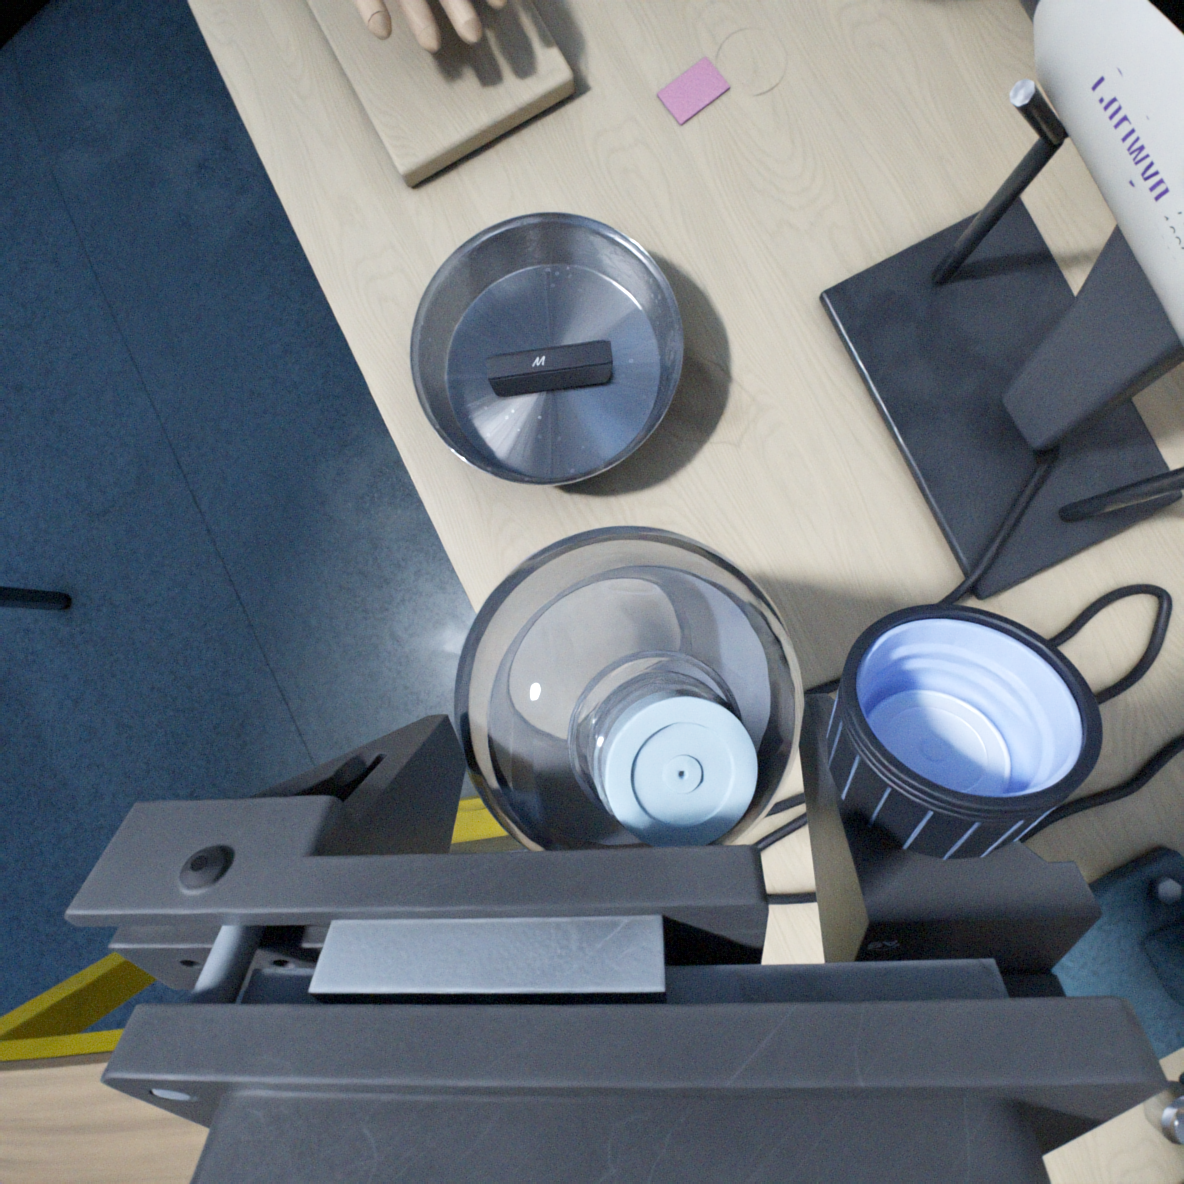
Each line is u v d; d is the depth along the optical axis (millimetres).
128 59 1335
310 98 400
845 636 371
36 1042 450
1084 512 336
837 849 107
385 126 380
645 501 380
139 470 1303
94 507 1306
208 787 1273
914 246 365
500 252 361
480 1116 61
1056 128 247
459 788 136
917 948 96
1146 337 247
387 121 380
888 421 364
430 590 1261
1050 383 302
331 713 1264
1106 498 318
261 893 77
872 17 382
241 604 1282
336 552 1274
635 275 357
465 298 371
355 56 382
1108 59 197
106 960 593
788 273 380
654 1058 60
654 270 343
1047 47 213
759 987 70
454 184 393
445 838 126
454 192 393
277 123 400
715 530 377
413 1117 62
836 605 372
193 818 87
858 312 366
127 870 82
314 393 1287
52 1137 404
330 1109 63
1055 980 98
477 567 384
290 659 1272
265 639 1277
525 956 71
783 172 382
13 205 1339
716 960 81
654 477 380
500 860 77
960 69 378
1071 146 373
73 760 1291
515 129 392
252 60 403
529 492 384
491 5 341
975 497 359
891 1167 55
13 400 1324
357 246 395
